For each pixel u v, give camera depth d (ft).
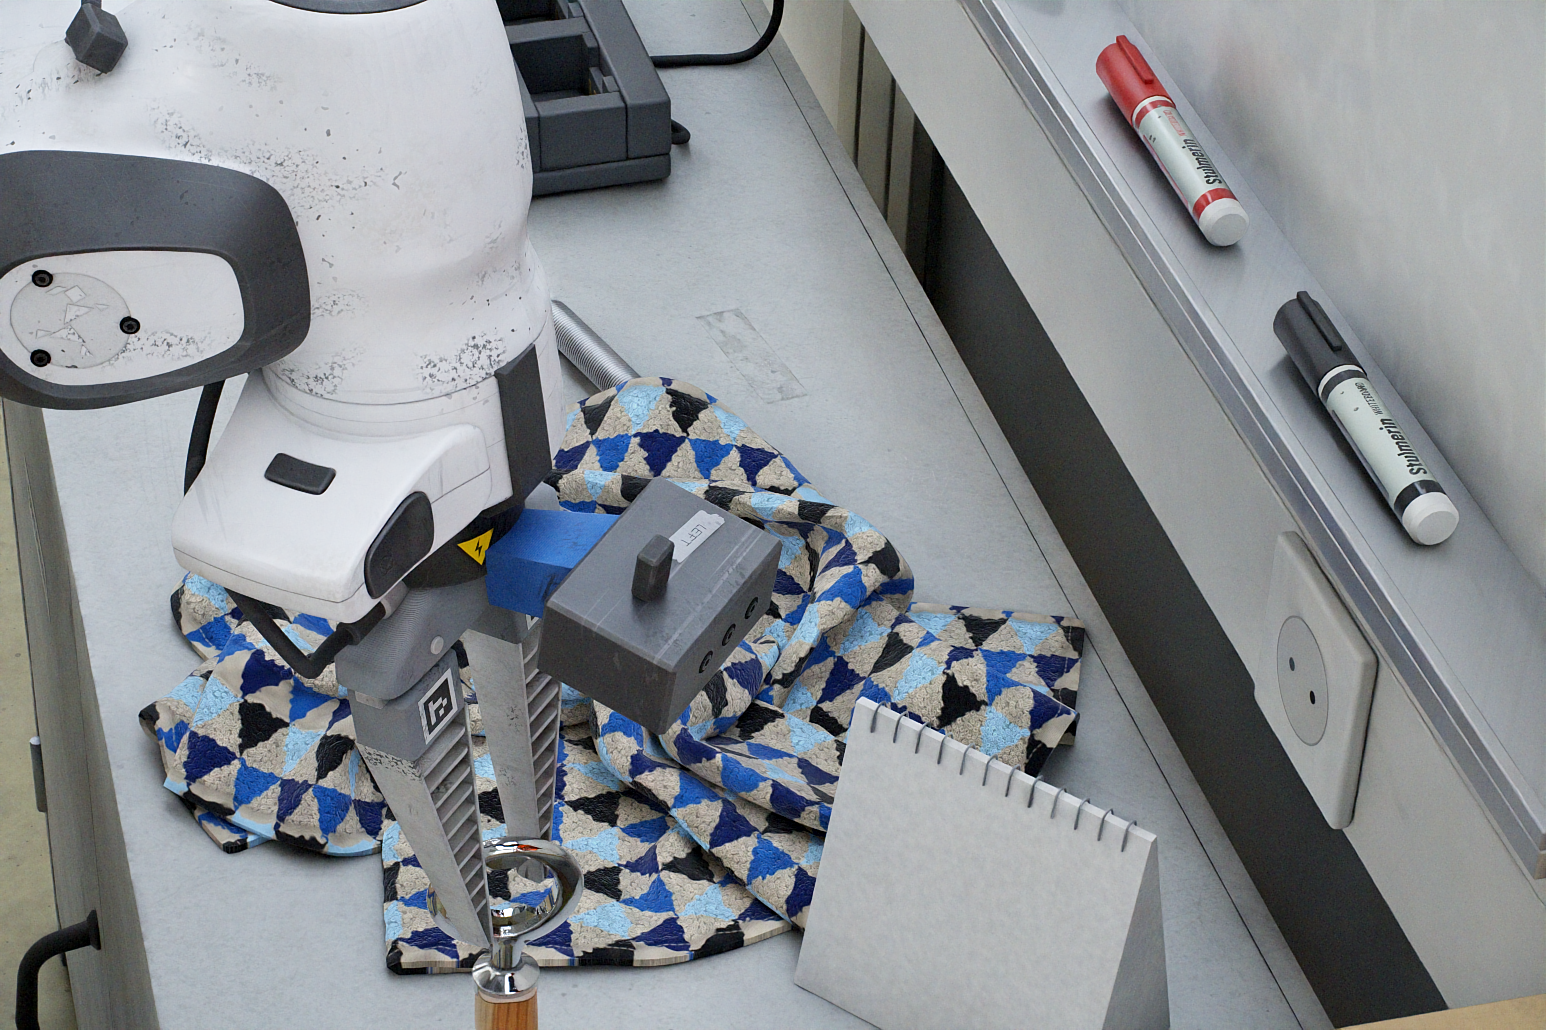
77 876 6.802
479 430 3.481
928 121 6.015
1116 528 6.112
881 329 5.915
